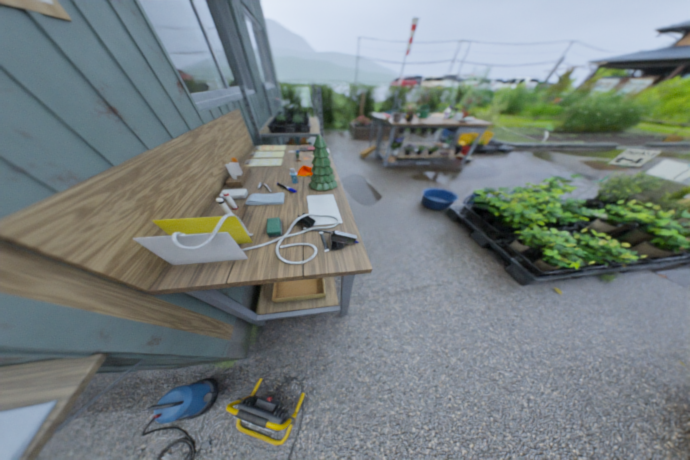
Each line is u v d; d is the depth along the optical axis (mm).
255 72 1904
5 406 325
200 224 516
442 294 1313
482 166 3369
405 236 1793
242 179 937
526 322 1173
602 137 5522
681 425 831
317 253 593
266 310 1025
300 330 1101
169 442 754
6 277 279
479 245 1709
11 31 314
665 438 798
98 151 414
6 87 301
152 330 495
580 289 1375
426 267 1500
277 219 679
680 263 1606
